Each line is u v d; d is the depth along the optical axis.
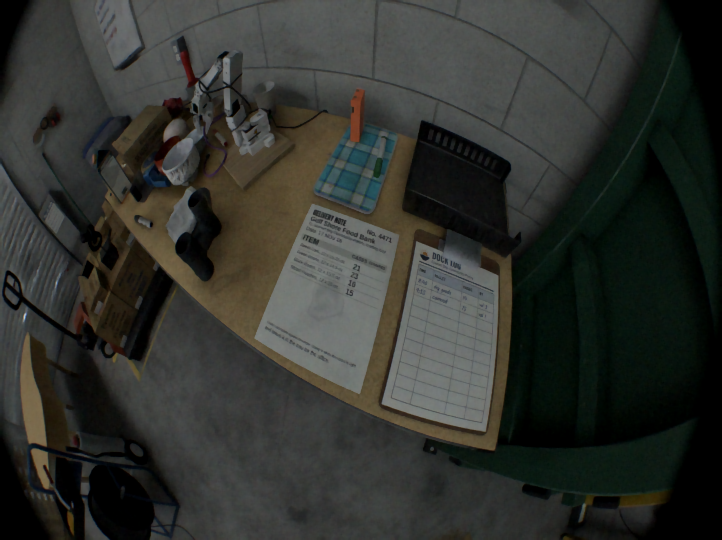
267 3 0.460
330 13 0.452
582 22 0.157
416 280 0.421
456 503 0.789
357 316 0.395
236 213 0.500
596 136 0.294
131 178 0.610
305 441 0.994
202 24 0.536
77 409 0.683
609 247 0.281
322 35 0.508
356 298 0.410
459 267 0.432
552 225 0.482
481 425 0.295
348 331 0.383
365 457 0.959
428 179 0.541
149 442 0.833
